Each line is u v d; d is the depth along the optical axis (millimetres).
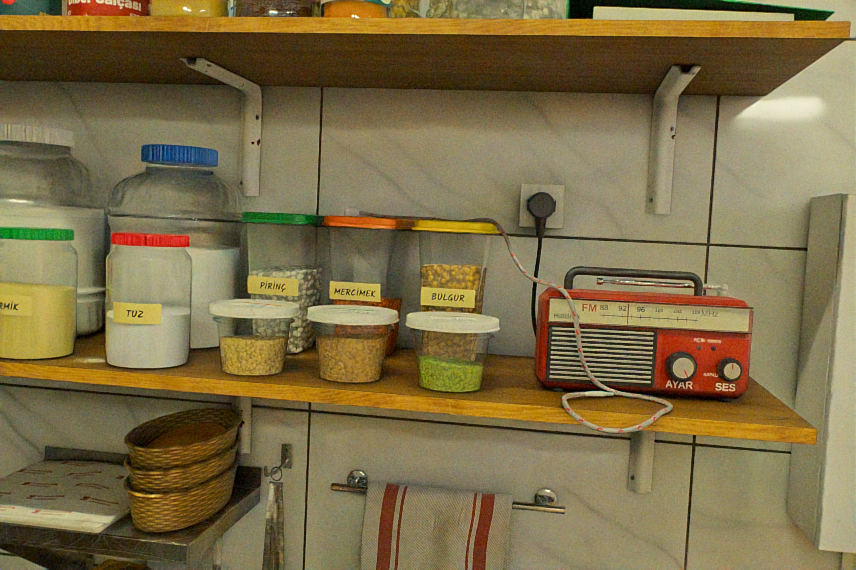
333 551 1325
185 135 1325
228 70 1167
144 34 965
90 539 1106
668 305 959
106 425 1378
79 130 1355
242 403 1323
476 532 1226
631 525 1244
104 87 1343
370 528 1250
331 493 1320
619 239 1224
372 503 1247
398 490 1244
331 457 1316
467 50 967
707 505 1224
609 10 912
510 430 1266
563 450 1254
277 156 1302
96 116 1349
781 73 1011
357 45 968
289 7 958
